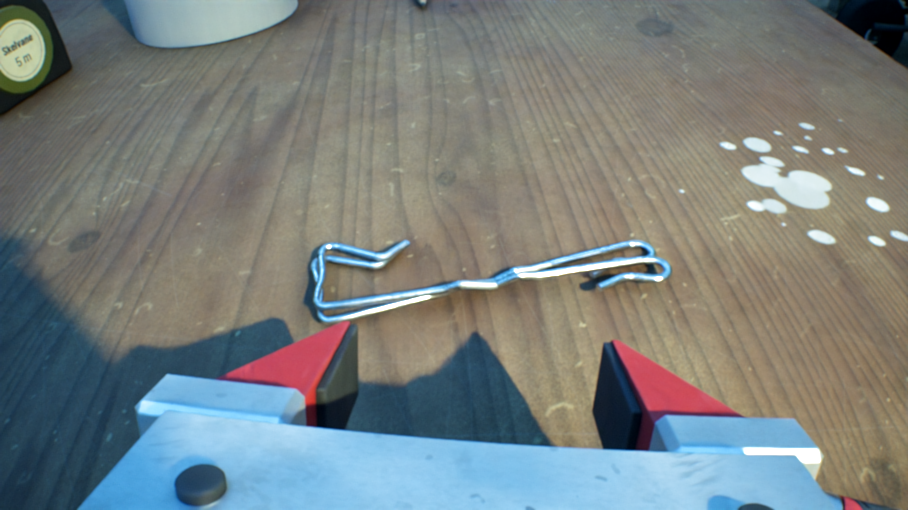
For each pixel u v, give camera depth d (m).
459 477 0.070
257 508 0.063
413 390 0.173
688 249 0.217
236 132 0.293
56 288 0.209
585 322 0.191
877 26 1.972
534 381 0.174
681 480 0.071
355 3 0.444
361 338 0.189
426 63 0.350
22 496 0.144
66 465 0.153
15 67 0.326
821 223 0.228
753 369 0.174
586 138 0.280
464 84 0.327
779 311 0.192
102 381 0.176
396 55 0.361
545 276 0.200
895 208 0.235
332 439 0.076
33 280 0.212
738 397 0.167
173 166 0.271
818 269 0.207
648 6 0.431
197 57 0.375
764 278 0.204
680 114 0.298
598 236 0.224
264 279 0.210
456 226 0.231
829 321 0.187
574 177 0.255
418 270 0.212
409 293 0.193
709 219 0.231
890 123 0.295
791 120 0.294
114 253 0.224
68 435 0.160
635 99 0.311
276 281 0.210
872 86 0.331
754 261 0.211
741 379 0.172
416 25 0.401
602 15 0.414
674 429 0.090
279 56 0.368
